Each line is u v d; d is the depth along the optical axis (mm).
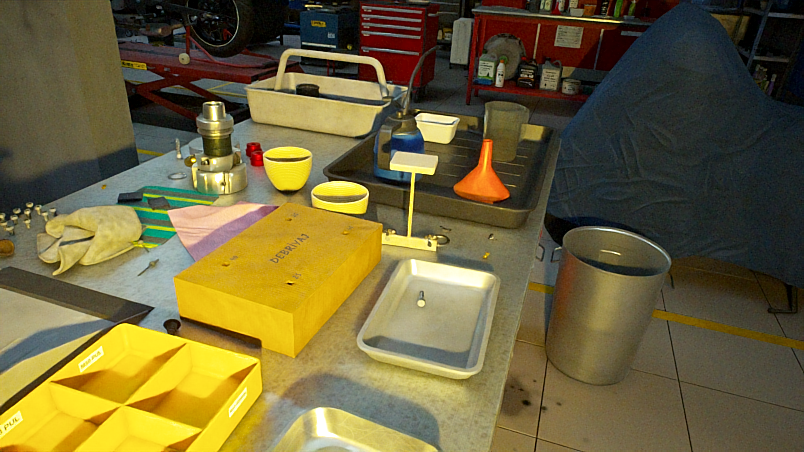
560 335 1832
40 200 2277
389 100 928
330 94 1524
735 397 1809
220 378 547
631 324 1695
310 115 1314
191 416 501
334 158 1170
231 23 4038
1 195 2352
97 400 471
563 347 1832
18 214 843
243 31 3881
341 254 677
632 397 1785
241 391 493
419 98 5482
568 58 6472
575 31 6325
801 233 2072
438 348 612
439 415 523
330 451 463
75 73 1921
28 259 739
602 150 2253
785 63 5748
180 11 3908
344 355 595
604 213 2337
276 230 726
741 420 1717
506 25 6551
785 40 5883
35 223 834
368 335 603
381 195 947
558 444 1595
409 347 611
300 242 699
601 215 2356
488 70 5335
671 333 2113
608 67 6367
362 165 1125
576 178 2385
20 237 792
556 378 1848
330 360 586
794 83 5403
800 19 5581
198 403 516
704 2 7551
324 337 621
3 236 792
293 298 585
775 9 5499
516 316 677
